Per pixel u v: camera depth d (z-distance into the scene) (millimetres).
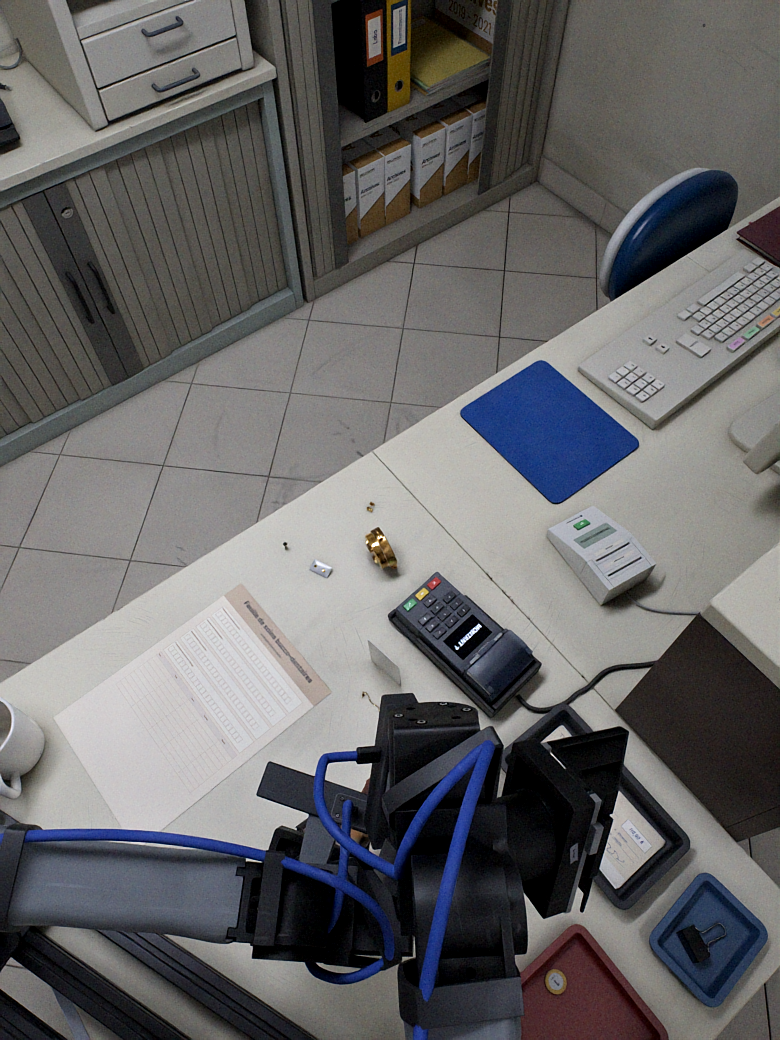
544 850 500
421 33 2335
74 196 1683
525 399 1228
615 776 538
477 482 1150
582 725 932
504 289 2416
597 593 1031
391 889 458
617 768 547
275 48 1729
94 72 1529
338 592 1057
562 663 1000
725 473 1153
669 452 1175
